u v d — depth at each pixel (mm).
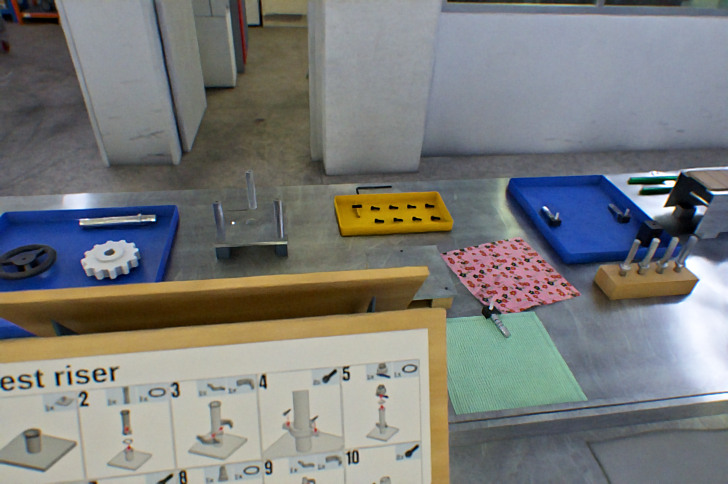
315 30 2766
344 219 1149
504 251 1078
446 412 507
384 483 504
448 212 1153
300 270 997
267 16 6044
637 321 921
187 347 459
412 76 2792
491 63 3033
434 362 498
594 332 893
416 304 926
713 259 1090
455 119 3220
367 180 3058
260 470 482
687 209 1204
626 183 1361
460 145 3340
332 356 481
